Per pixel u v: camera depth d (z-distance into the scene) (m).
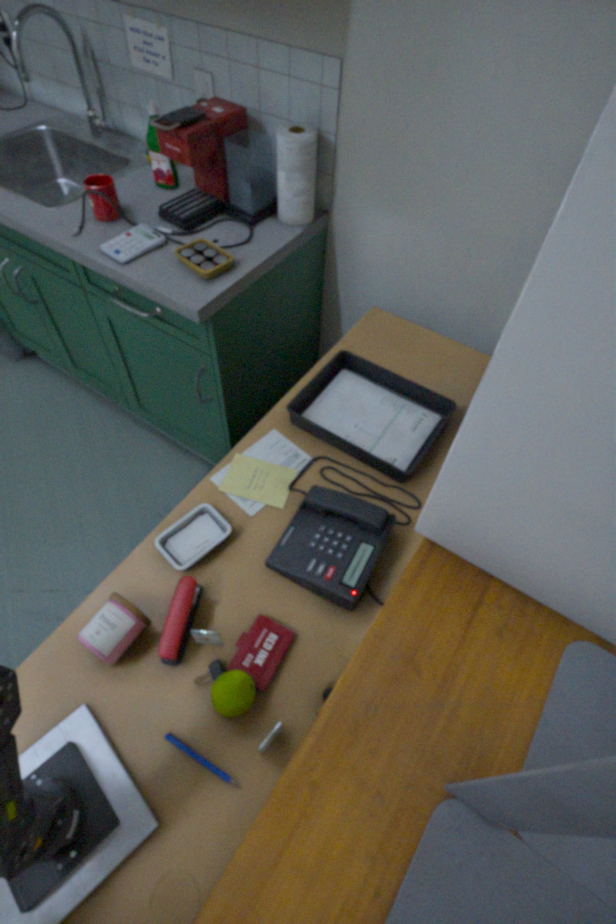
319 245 1.498
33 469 1.958
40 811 0.627
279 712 0.808
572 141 1.018
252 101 1.359
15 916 0.645
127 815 0.711
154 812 0.726
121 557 1.749
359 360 1.240
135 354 1.610
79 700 0.810
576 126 0.998
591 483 0.179
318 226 1.439
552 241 0.132
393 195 1.316
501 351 0.164
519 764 0.207
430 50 1.053
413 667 0.229
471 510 0.230
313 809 0.196
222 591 0.926
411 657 0.231
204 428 1.687
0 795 0.508
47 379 2.250
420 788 0.201
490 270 1.302
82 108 1.751
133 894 0.672
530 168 1.093
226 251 1.310
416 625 0.240
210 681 0.833
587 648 0.235
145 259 1.278
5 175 1.709
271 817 0.194
